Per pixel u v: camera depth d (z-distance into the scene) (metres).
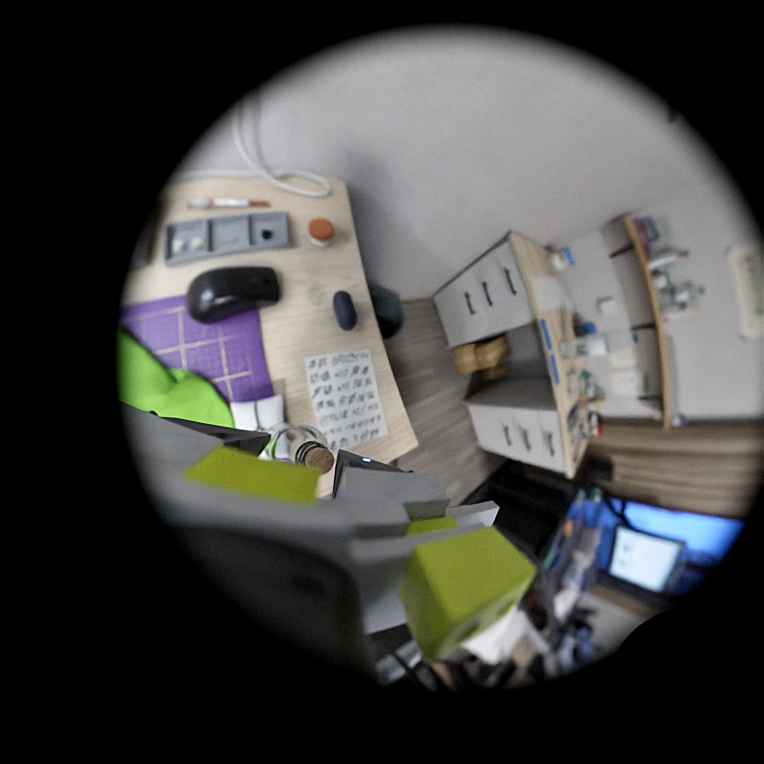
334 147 0.194
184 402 0.106
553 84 0.141
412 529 0.050
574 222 0.650
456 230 0.573
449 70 0.123
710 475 0.464
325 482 0.195
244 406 0.139
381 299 0.803
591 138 0.246
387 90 0.135
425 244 0.608
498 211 0.513
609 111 0.173
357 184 0.287
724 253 0.353
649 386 0.753
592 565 0.943
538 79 0.136
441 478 1.096
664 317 0.579
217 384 0.134
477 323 0.951
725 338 0.429
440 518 0.060
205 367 0.127
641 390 0.791
